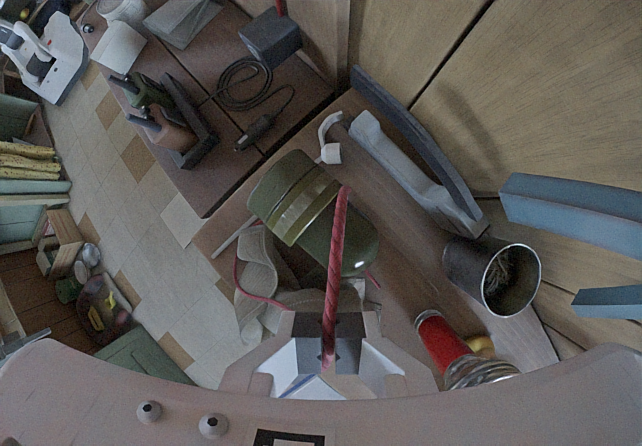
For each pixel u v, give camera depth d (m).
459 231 0.266
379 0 0.162
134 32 0.339
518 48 0.102
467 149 0.242
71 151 1.240
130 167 1.227
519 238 0.267
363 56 0.267
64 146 1.241
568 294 0.224
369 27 0.207
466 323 0.344
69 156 1.244
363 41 0.238
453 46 0.150
